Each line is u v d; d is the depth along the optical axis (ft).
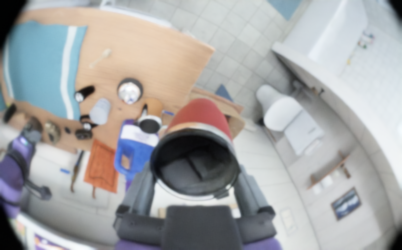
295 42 3.389
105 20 0.705
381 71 1.758
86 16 0.586
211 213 0.182
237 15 3.167
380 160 1.280
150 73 1.205
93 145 1.477
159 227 0.205
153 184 0.437
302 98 5.312
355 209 2.086
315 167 4.173
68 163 1.436
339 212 2.620
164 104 1.491
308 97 5.039
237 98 5.432
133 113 1.464
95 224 1.180
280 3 2.836
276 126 4.759
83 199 1.279
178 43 1.071
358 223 1.712
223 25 3.360
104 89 1.156
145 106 1.274
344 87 1.909
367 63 2.341
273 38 3.829
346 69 3.334
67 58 0.746
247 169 3.988
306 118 4.461
